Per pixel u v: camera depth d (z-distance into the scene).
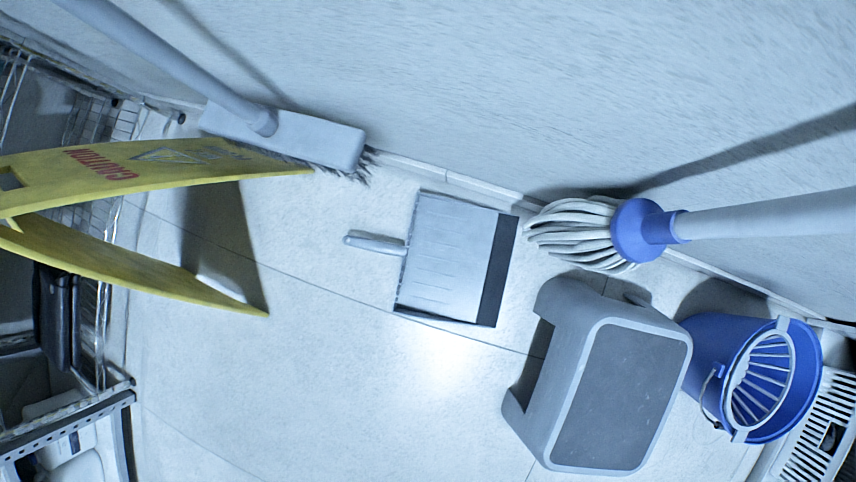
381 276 0.712
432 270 0.709
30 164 0.201
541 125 0.301
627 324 0.493
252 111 0.345
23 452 0.250
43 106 0.458
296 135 0.403
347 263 0.713
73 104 0.557
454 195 0.715
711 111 0.170
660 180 0.317
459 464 0.706
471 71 0.242
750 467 0.706
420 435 0.707
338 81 0.335
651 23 0.127
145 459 0.700
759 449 0.707
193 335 0.708
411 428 0.707
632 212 0.318
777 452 0.630
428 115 0.371
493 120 0.328
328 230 0.713
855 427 0.404
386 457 0.706
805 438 0.586
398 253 0.661
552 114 0.270
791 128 0.138
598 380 0.491
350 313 0.711
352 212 0.714
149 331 0.707
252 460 0.704
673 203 0.368
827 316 0.618
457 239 0.710
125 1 0.186
